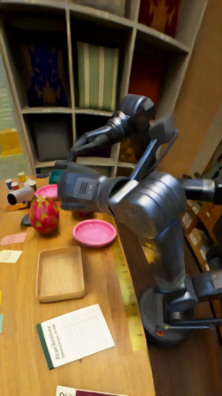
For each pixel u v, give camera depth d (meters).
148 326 1.049
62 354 0.307
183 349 1.336
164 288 0.318
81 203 0.174
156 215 0.120
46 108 0.434
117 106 0.524
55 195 0.351
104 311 0.339
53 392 0.302
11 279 0.322
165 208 0.116
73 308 0.331
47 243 0.348
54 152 0.801
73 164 0.140
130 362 0.331
